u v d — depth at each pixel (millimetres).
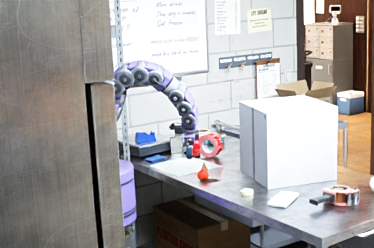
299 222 2466
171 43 3950
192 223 3442
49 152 1080
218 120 4202
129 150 3362
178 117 4085
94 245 1159
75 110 1096
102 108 1127
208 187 2961
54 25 1049
